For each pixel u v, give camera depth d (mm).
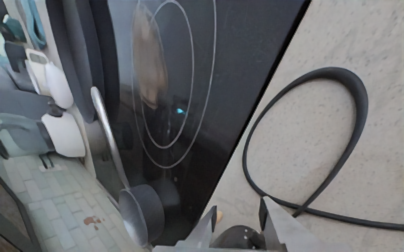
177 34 179
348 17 98
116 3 224
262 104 149
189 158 244
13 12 629
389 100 100
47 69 442
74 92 426
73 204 643
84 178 788
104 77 328
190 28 166
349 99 111
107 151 491
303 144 139
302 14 120
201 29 159
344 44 103
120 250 561
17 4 550
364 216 130
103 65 313
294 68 124
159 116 255
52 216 571
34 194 616
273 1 116
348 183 128
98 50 296
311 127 131
